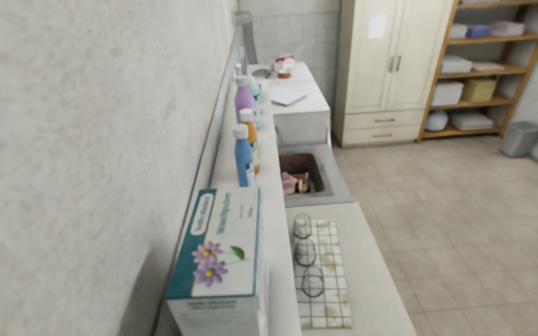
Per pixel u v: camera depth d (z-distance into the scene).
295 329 0.531
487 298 1.990
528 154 3.391
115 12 0.406
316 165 1.857
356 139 3.572
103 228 0.337
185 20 0.799
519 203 2.733
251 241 0.399
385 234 2.498
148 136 0.486
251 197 0.476
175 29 0.695
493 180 3.029
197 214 0.449
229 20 2.068
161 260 0.500
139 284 0.414
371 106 3.332
